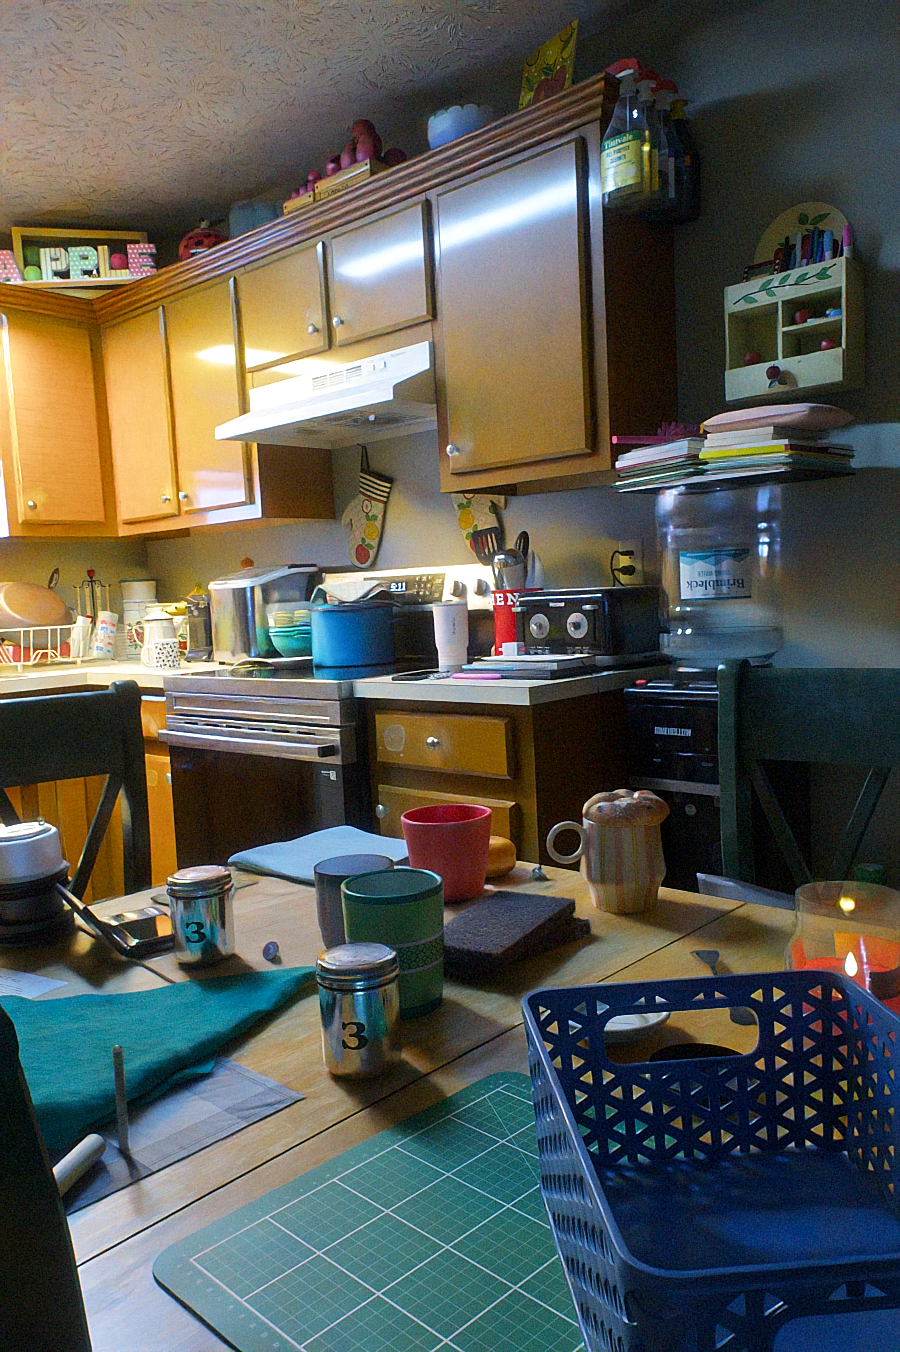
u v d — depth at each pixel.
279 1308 0.540
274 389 3.125
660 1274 0.375
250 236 3.096
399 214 2.711
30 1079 0.780
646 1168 0.637
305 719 2.587
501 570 2.830
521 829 2.250
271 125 3.059
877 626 2.307
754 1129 0.650
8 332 3.513
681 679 2.294
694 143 2.492
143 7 2.441
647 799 1.125
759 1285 0.376
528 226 2.441
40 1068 0.802
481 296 2.554
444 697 2.316
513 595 2.783
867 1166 0.615
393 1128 0.710
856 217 2.258
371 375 2.843
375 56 2.701
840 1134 0.682
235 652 3.310
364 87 2.860
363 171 2.852
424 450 3.173
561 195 2.372
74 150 3.170
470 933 1.010
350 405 2.712
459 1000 0.928
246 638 3.293
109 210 3.653
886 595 2.287
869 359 2.266
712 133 2.460
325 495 3.439
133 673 3.210
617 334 2.381
